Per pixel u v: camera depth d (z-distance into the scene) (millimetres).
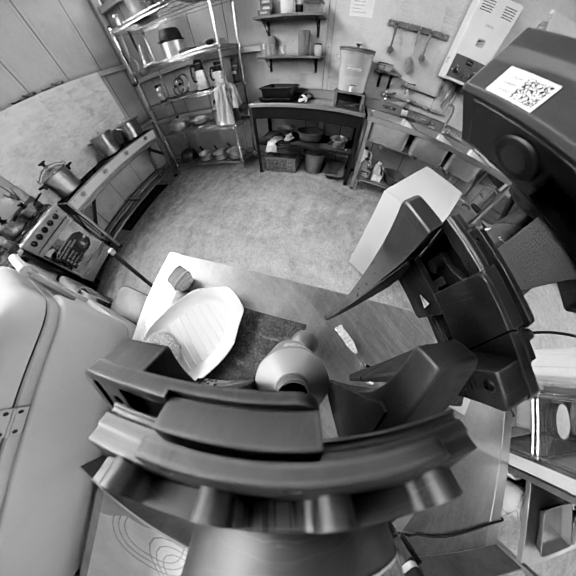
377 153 1738
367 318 389
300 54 808
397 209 776
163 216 1743
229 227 1621
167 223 1690
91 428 228
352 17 526
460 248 60
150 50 723
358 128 1197
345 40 690
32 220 625
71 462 159
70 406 187
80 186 926
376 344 367
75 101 636
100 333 285
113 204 1629
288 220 1642
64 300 211
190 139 1990
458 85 667
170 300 405
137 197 1705
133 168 1703
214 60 956
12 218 509
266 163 1906
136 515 143
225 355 332
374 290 122
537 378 124
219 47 668
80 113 731
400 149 1219
